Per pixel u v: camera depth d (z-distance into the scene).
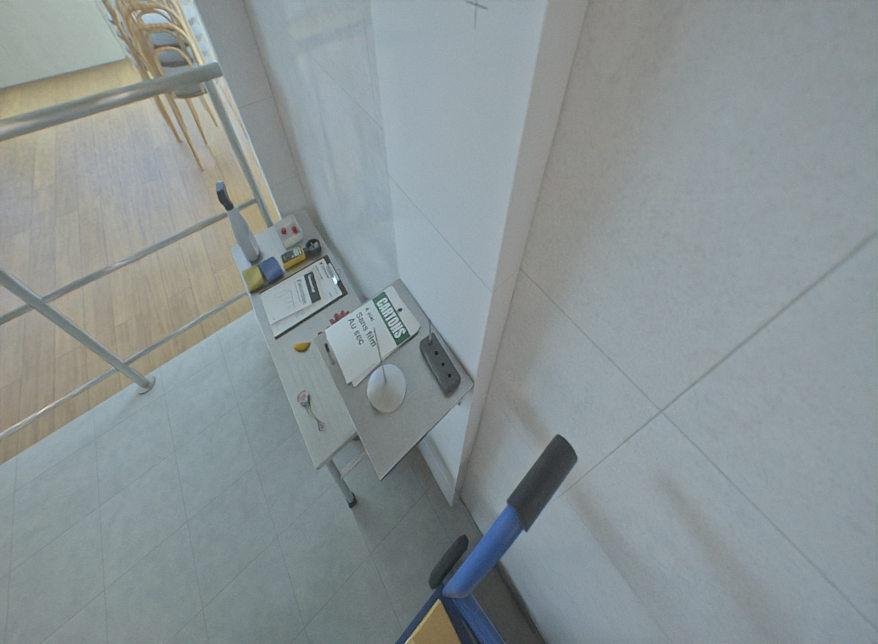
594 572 0.565
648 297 0.275
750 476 0.262
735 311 0.225
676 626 0.426
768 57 0.167
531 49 0.218
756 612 0.310
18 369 1.615
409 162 0.429
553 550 0.686
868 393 0.185
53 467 1.382
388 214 0.721
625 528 0.436
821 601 0.254
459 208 0.371
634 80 0.221
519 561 0.943
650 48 0.207
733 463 0.270
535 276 0.387
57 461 1.395
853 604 0.235
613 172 0.258
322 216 1.415
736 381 0.242
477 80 0.270
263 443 1.458
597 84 0.242
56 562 1.210
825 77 0.154
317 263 1.358
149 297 1.873
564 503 0.557
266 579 1.201
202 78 1.134
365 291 1.273
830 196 0.168
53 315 1.191
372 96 0.559
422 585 1.204
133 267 1.991
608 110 0.243
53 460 1.397
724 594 0.335
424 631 0.704
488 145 0.290
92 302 1.843
